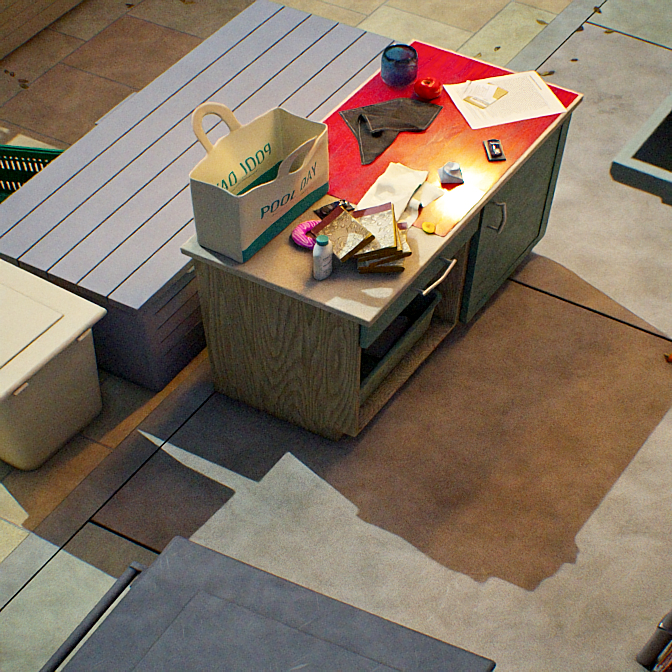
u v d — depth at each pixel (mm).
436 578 4085
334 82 4561
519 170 4039
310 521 4204
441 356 4583
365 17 5638
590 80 5412
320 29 4730
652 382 4521
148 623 2926
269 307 3824
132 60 5473
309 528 4189
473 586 4069
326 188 3825
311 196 3792
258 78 4573
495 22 5624
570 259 4840
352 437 4390
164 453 4350
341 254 3606
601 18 5657
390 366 4351
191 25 5606
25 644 3941
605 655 3926
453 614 4012
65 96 5344
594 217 4962
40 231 4157
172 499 4248
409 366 4418
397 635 2912
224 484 4283
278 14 4781
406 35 5566
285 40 4693
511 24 5617
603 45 5547
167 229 4160
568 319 4679
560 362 4570
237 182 3676
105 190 4259
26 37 5478
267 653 2878
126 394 4482
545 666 3907
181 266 4072
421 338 4486
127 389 4494
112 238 4139
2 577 4073
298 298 3660
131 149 4368
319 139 3575
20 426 4004
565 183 5063
